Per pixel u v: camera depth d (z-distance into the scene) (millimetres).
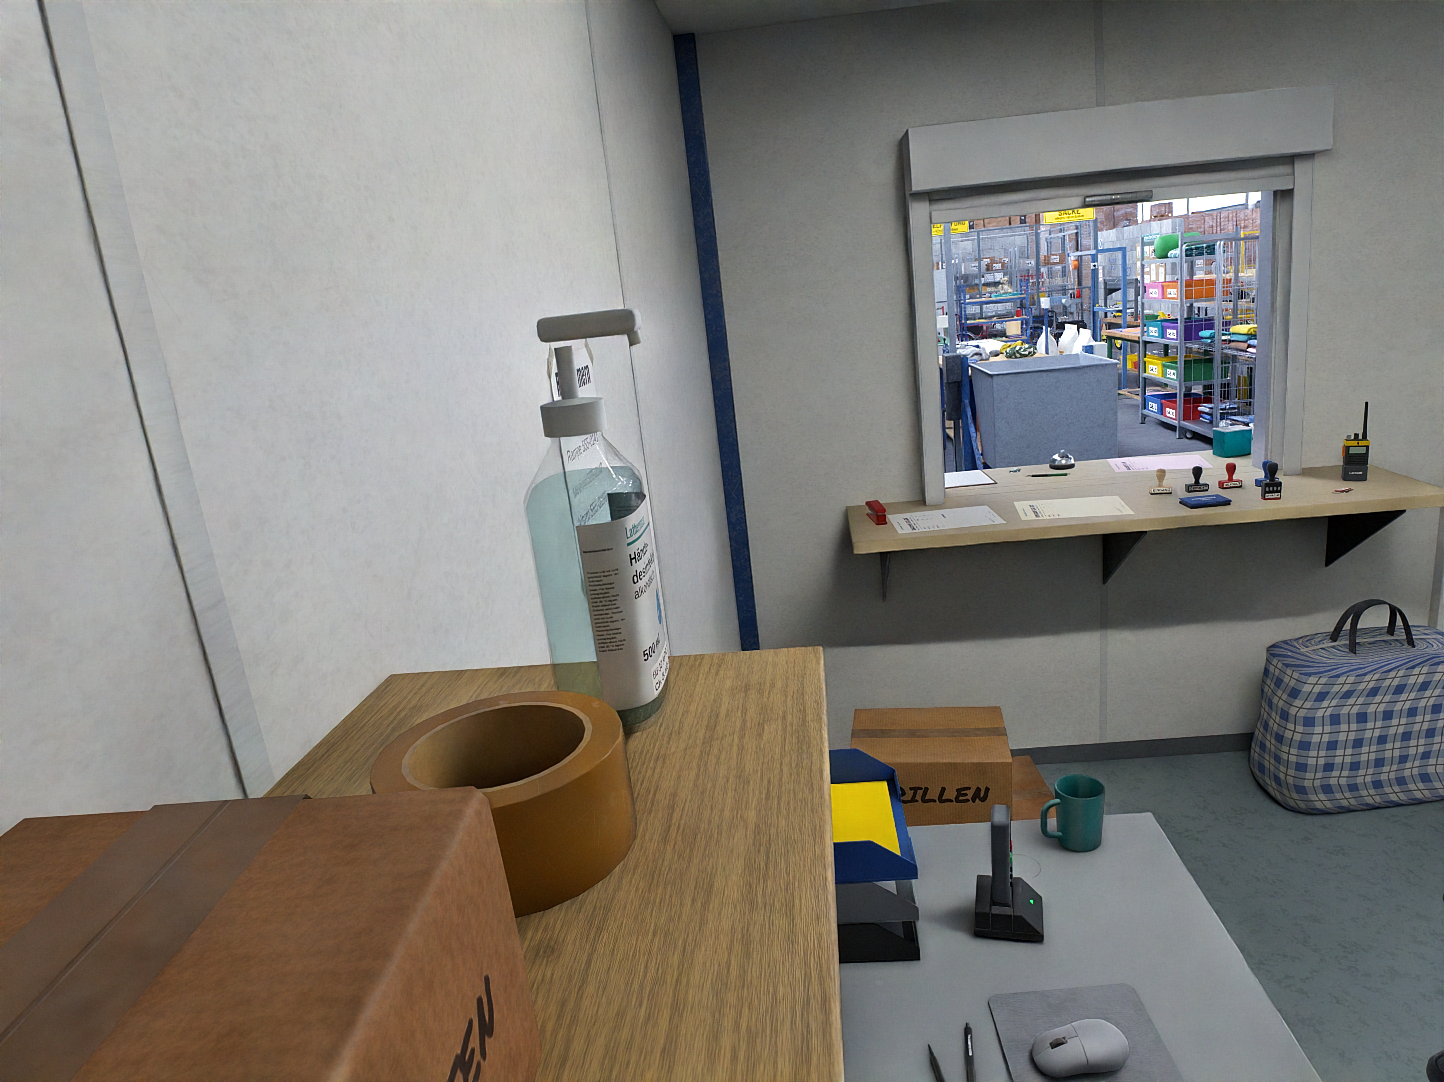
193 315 443
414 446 685
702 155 2565
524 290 985
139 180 410
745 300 2696
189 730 418
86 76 377
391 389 654
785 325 2706
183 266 438
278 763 484
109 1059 164
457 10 840
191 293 443
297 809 249
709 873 363
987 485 2903
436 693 574
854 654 2975
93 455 373
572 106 1266
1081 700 2953
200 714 426
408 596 655
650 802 421
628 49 1758
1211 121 2301
